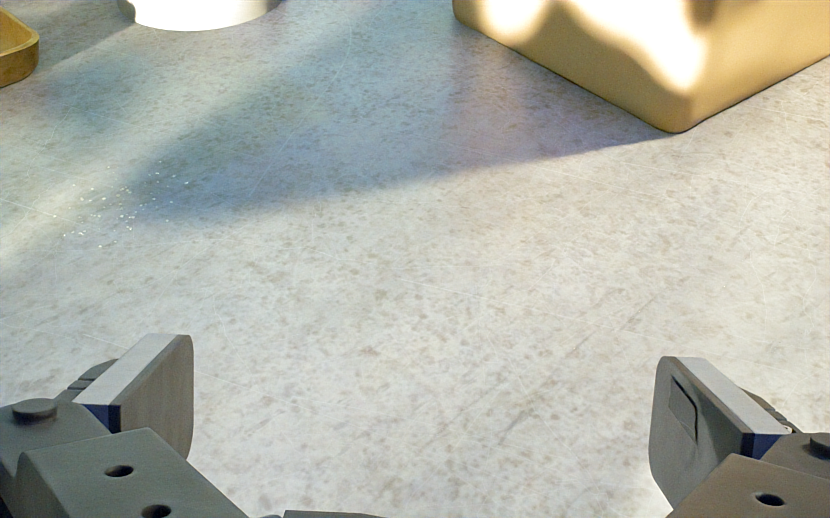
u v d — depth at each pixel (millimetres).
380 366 267
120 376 119
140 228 320
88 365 267
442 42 436
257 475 236
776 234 318
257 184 341
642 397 258
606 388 260
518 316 284
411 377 264
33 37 396
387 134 370
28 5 470
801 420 251
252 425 249
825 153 359
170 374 132
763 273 301
